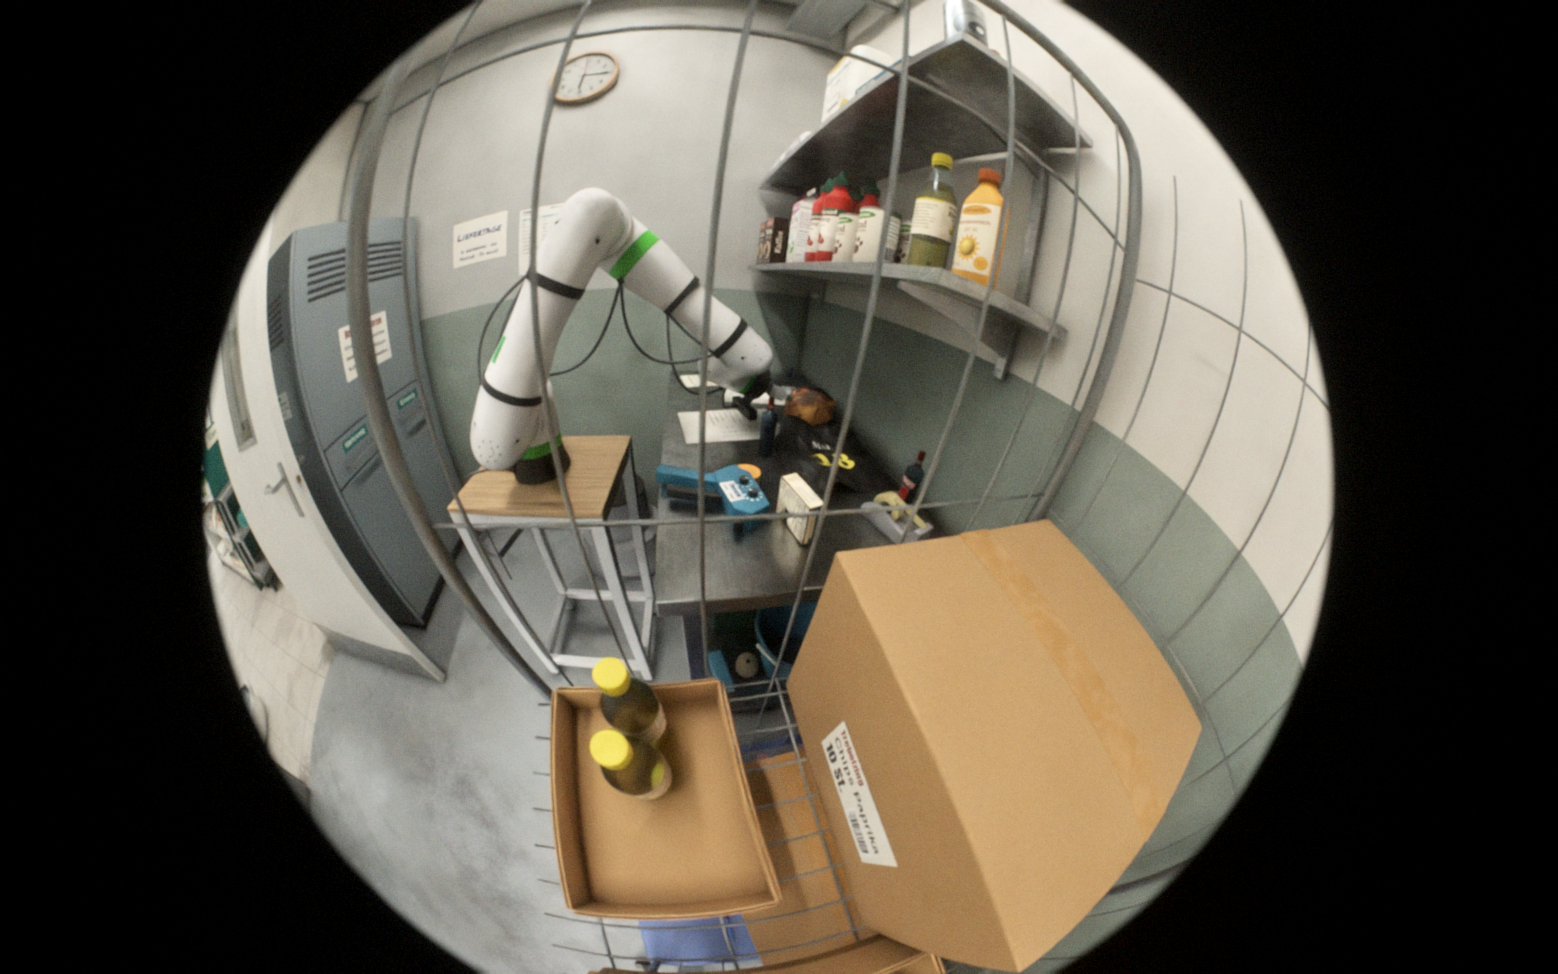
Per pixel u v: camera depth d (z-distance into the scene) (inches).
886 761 7.80
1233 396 4.39
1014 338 18.20
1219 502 5.78
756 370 29.42
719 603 19.84
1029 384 18.08
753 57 24.92
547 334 16.70
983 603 10.16
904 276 13.39
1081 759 4.81
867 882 7.00
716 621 43.22
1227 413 4.95
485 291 39.20
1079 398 14.42
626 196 37.98
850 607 10.69
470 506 23.37
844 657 11.02
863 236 18.20
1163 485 9.32
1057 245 12.93
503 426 17.83
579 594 49.48
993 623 9.42
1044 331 14.07
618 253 19.76
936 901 3.63
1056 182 10.65
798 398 40.52
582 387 54.82
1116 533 12.29
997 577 11.25
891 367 34.21
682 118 31.42
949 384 25.99
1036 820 3.77
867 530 26.51
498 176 27.81
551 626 43.38
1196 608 6.45
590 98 24.14
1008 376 19.78
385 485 31.75
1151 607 9.37
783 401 48.05
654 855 8.98
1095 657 7.77
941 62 5.97
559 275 14.58
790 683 17.44
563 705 13.51
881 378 36.32
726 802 12.07
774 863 12.92
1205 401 6.24
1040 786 4.58
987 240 11.34
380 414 5.63
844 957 3.70
